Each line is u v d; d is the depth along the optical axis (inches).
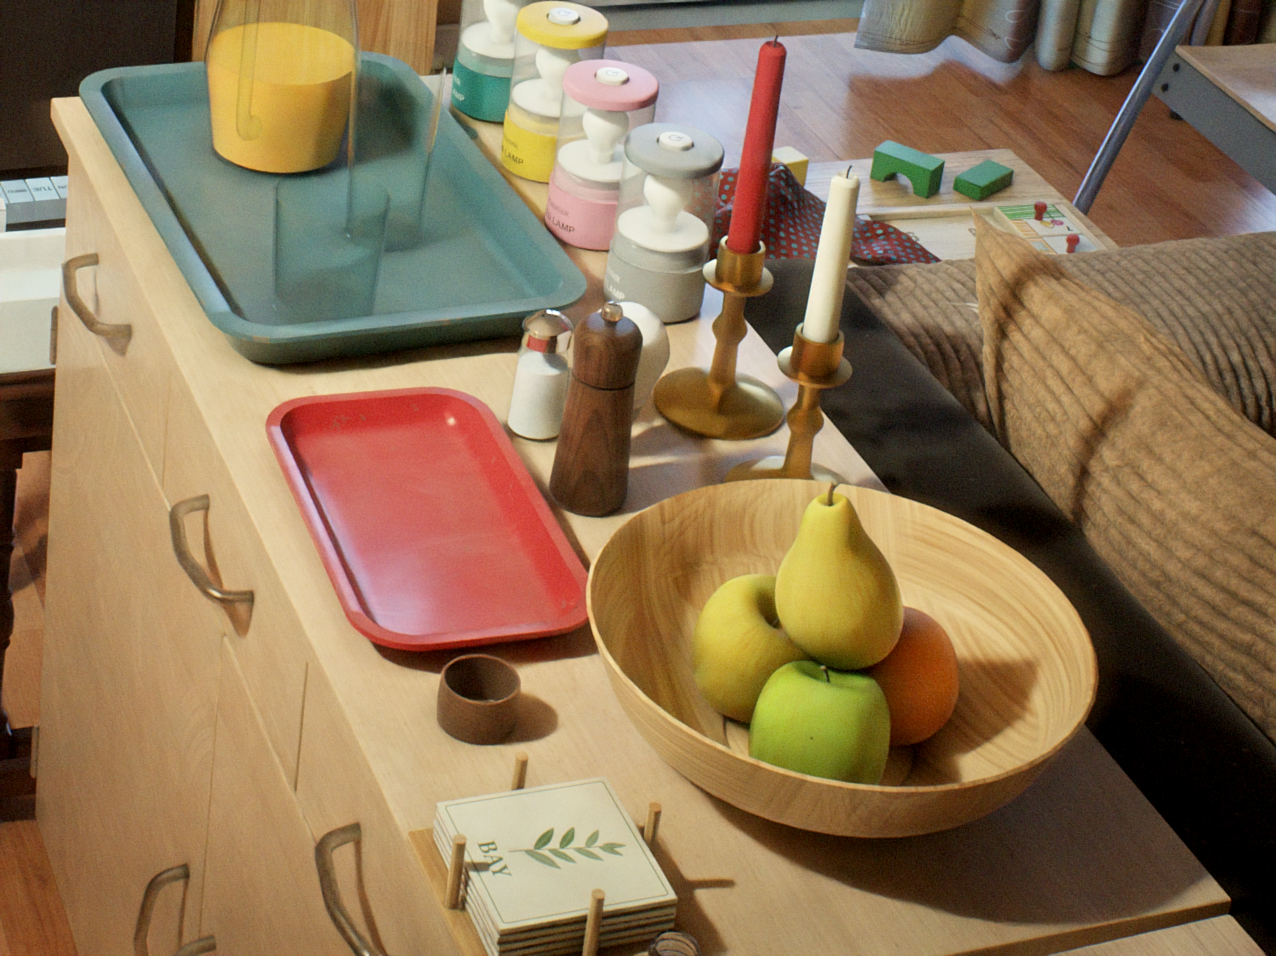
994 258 78.42
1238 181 162.03
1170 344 75.34
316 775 64.28
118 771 84.27
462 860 54.19
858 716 57.37
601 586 60.58
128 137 84.34
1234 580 67.90
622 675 57.09
